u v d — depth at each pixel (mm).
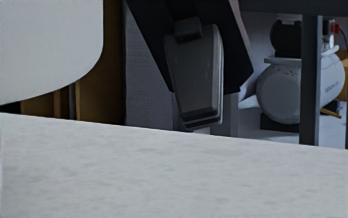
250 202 223
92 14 204
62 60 191
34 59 183
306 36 1880
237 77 568
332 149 273
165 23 524
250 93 3964
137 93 3267
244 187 236
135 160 261
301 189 234
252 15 3899
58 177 244
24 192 231
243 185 237
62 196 228
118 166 255
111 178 244
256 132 3263
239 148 274
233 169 252
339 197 227
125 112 3856
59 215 214
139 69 3244
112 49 3718
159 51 544
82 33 198
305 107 1912
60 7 188
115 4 3704
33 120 311
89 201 224
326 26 3390
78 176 245
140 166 255
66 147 276
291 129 3254
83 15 198
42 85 188
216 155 267
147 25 525
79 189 234
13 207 219
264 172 249
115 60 3751
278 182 240
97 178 244
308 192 231
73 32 194
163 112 3239
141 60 3234
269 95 3186
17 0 177
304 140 1928
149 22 523
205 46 516
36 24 182
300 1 1362
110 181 241
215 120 499
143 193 231
